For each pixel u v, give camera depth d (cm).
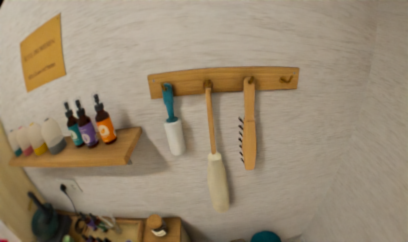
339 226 81.1
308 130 63.3
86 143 31.3
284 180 75.3
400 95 44.6
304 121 60.5
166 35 35.1
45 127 23.4
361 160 67.6
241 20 38.2
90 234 45.3
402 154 45.4
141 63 36.5
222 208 62.8
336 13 42.0
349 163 75.8
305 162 72.8
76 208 52.7
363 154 66.3
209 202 70.3
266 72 45.9
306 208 98.9
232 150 58.5
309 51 47.1
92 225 46.6
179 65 40.1
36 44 16.7
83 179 46.7
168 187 60.0
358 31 46.7
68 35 23.2
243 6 36.3
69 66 27.7
